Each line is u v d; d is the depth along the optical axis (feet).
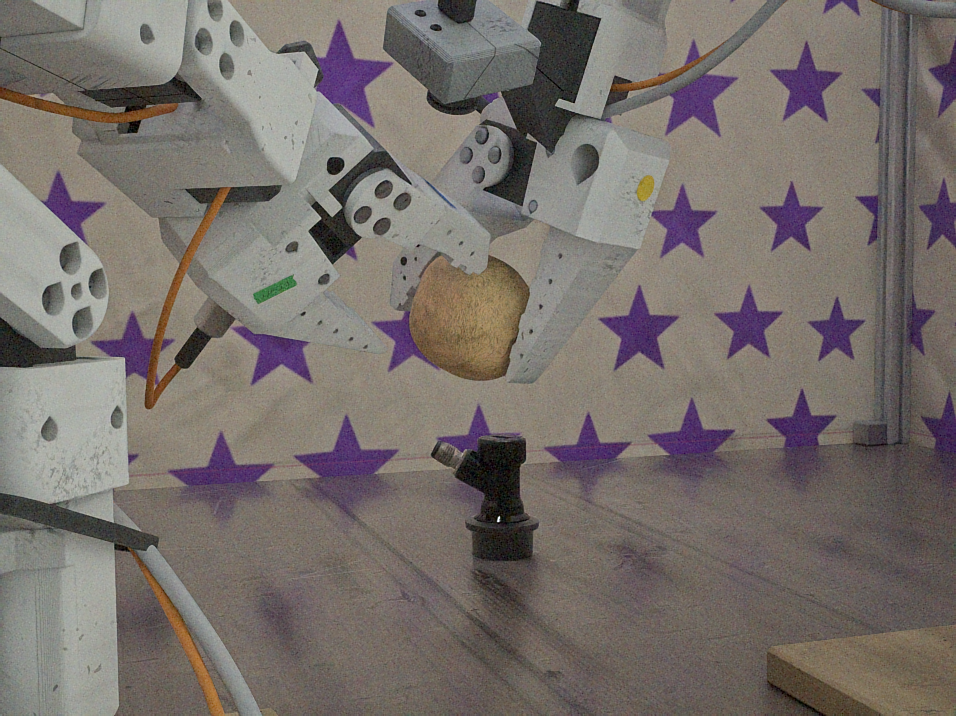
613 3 1.353
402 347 2.819
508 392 2.909
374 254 2.782
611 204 1.386
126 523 0.945
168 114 1.098
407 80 2.778
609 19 1.333
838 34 3.124
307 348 2.749
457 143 2.826
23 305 0.816
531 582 1.852
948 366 3.058
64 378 0.848
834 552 2.027
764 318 3.115
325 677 1.437
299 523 2.287
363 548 2.082
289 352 2.737
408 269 1.615
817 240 3.148
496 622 1.649
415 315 1.549
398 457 2.834
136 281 2.622
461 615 1.683
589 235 1.394
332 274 1.271
